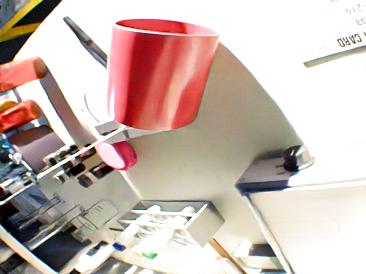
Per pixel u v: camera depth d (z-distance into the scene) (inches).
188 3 8.12
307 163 8.12
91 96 13.64
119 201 19.37
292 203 8.17
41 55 13.85
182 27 8.70
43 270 28.16
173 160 13.40
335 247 8.34
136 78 7.22
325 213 7.71
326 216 7.75
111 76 7.73
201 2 7.89
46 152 16.90
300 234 8.84
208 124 11.00
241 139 10.63
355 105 7.50
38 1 17.35
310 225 8.33
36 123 19.07
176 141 12.49
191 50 6.72
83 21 10.79
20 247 27.26
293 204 8.17
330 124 8.35
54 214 36.42
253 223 13.40
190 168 13.14
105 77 12.28
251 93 9.22
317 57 7.23
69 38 11.89
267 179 8.57
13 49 77.41
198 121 11.16
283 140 9.69
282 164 9.14
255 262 14.27
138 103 7.81
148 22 8.46
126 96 7.77
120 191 18.25
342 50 6.67
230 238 15.33
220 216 14.15
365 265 8.07
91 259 25.98
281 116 9.16
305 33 6.94
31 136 16.78
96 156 16.99
